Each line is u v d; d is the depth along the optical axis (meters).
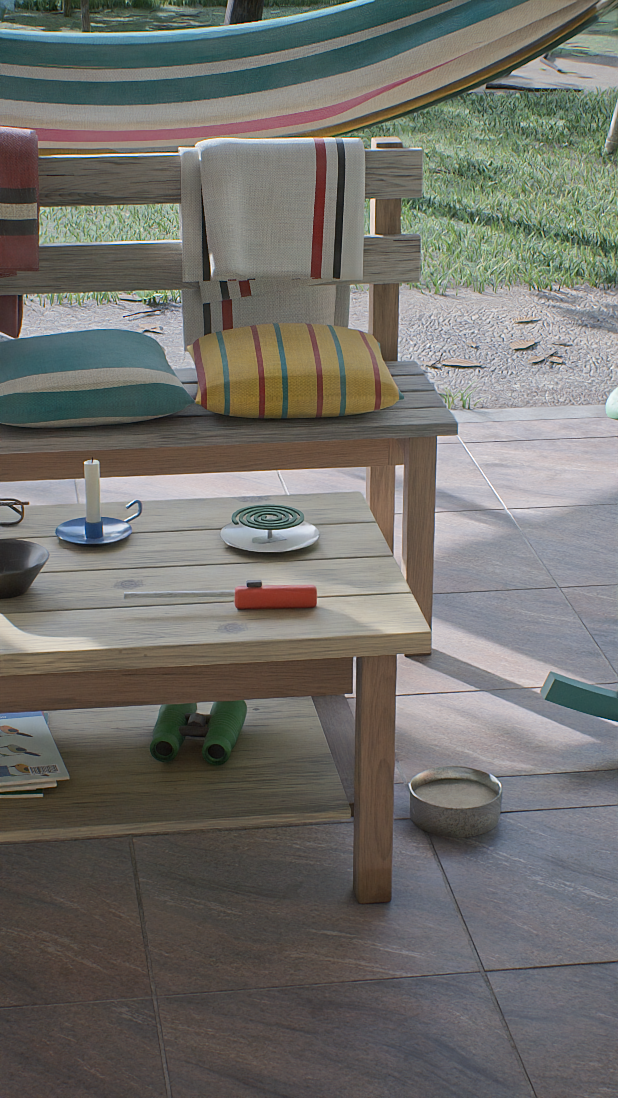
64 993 3.010
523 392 5.583
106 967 3.071
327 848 3.390
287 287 4.141
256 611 3.113
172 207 7.505
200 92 4.757
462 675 3.985
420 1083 2.822
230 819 3.164
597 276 6.692
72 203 4.036
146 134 4.724
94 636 3.028
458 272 6.726
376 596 3.167
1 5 10.399
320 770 3.300
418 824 3.453
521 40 4.840
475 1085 2.819
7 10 12.010
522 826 3.459
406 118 9.065
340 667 3.104
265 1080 2.826
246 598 3.108
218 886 3.280
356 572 3.252
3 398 3.772
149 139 4.753
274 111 4.722
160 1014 2.964
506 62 4.880
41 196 4.023
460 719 3.816
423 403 4.002
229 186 4.007
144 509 3.494
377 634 3.042
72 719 3.457
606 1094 2.803
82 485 4.914
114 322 6.166
